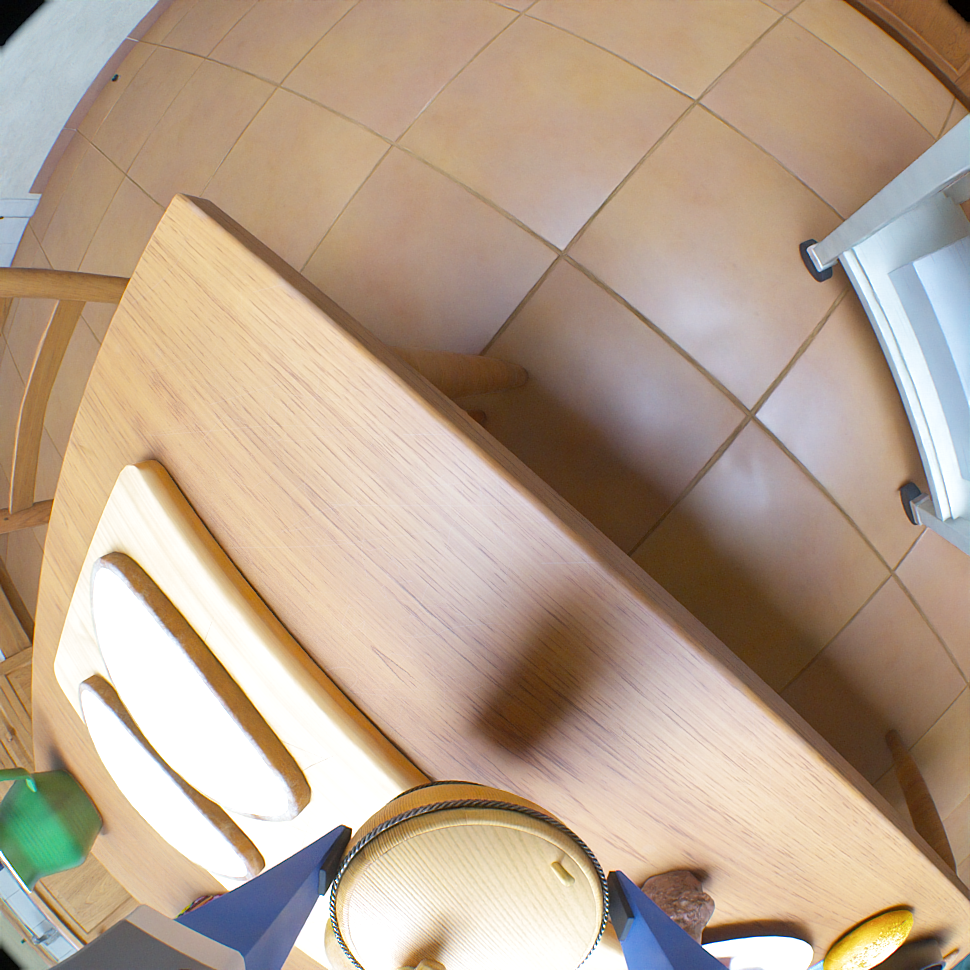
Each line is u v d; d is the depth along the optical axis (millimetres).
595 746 239
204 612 256
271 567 265
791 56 709
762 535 924
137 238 1156
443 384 573
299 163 1010
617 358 936
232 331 249
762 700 220
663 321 905
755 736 220
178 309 256
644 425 945
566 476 995
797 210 799
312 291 252
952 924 192
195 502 272
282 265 255
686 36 763
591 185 887
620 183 875
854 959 192
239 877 283
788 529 909
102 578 256
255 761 247
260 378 249
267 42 968
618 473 971
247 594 264
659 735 231
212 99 1034
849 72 674
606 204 890
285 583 265
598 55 822
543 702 241
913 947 194
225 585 256
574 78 846
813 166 767
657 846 242
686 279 880
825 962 215
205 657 254
